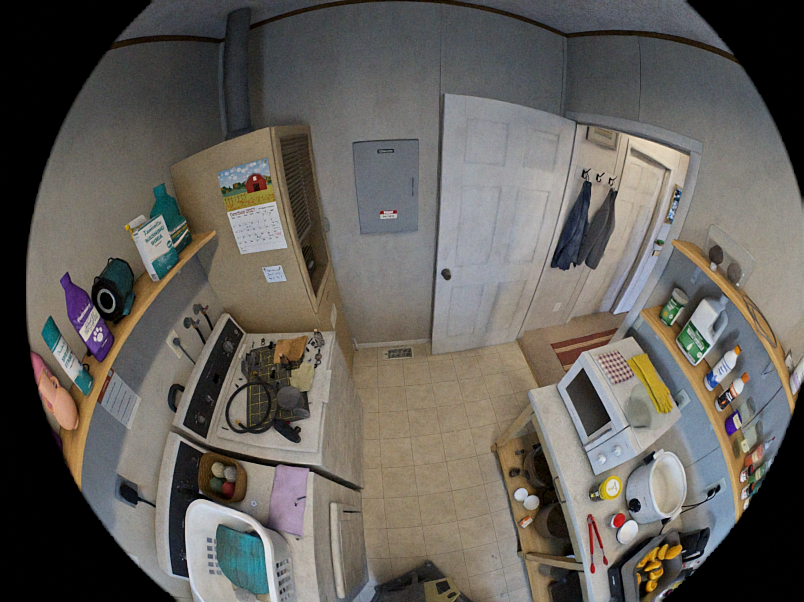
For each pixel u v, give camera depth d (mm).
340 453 931
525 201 1366
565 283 2064
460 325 1976
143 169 425
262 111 932
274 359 973
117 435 213
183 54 315
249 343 1055
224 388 847
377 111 1077
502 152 1161
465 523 1036
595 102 820
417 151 1171
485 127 1060
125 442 238
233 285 1017
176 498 296
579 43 675
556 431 766
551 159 1200
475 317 1954
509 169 1223
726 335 339
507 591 552
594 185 1454
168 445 425
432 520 1066
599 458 556
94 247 240
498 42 828
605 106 765
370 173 1216
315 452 691
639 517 320
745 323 245
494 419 1662
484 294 1798
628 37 346
